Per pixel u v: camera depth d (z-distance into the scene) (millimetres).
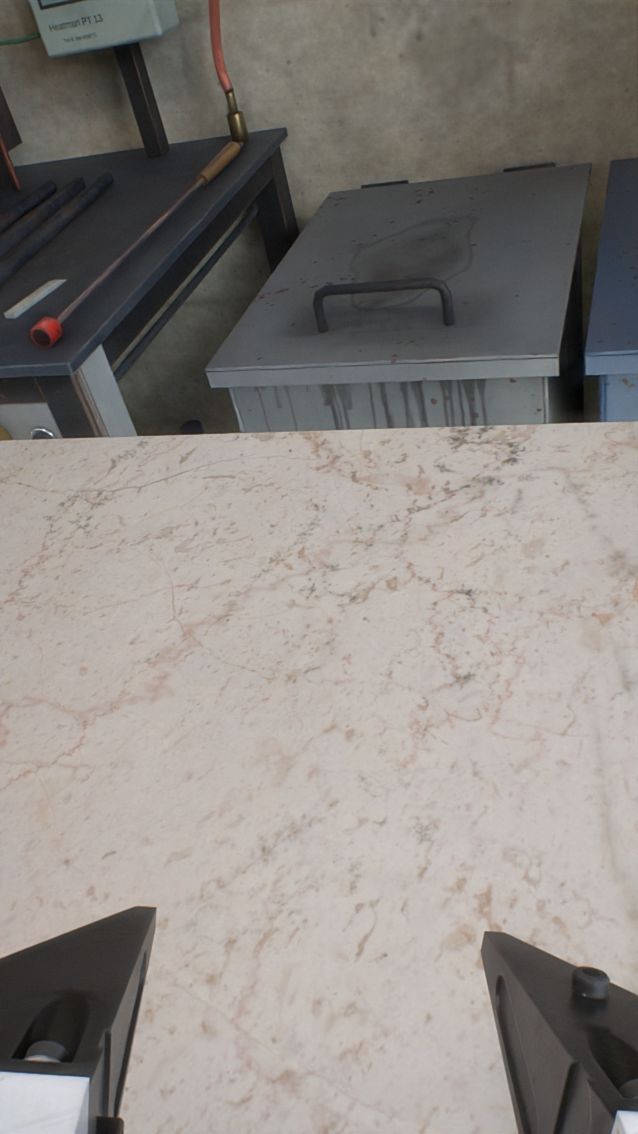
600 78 1042
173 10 1051
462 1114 245
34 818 354
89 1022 121
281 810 332
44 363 749
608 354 706
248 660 396
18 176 1254
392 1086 254
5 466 575
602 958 268
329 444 515
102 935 153
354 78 1119
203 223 952
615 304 758
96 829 343
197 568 453
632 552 397
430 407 800
